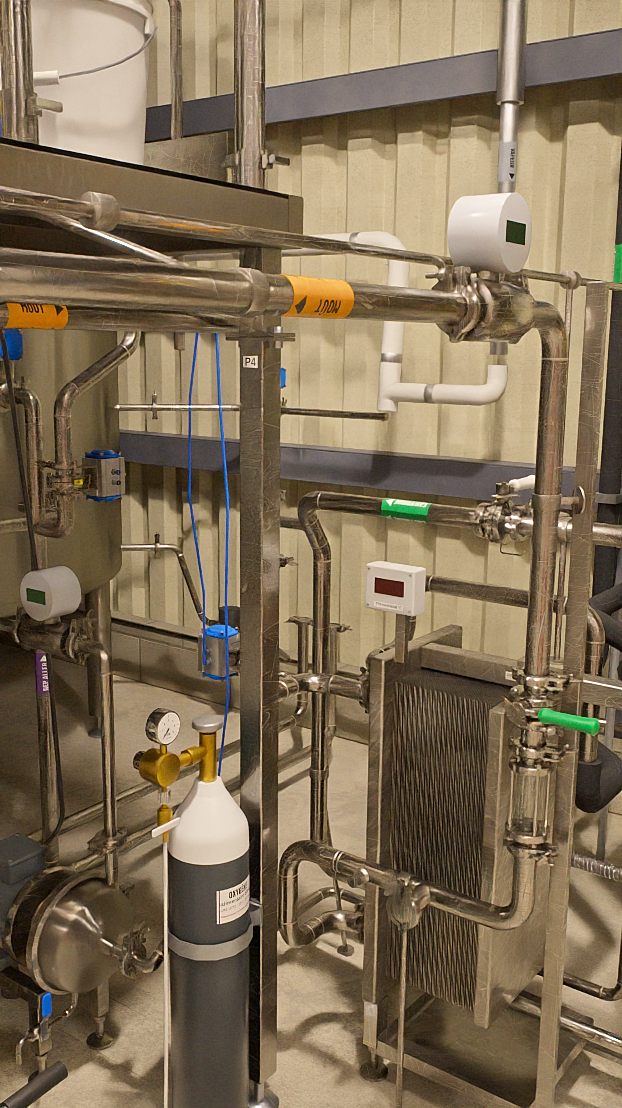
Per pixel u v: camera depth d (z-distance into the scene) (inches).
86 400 127.65
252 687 70.58
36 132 48.95
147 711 161.26
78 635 77.28
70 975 76.14
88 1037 84.90
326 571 86.24
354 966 95.70
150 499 173.35
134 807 127.88
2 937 81.13
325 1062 82.78
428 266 137.62
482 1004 73.63
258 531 68.17
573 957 97.53
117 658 177.45
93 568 132.33
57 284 29.65
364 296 42.10
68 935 75.56
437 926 76.18
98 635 147.27
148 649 172.54
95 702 149.24
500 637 138.42
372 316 43.29
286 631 161.95
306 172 145.37
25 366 117.20
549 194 126.94
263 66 61.33
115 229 71.65
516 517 70.82
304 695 140.73
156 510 172.91
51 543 123.76
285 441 156.06
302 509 82.52
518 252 51.20
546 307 56.32
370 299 42.44
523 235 51.36
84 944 76.47
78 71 56.99
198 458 159.56
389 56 136.78
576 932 101.73
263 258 64.67
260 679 70.04
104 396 132.87
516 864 65.34
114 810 78.53
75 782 134.89
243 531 68.93
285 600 160.93
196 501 167.24
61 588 77.64
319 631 87.18
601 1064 82.92
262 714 70.56
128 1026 86.82
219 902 68.34
